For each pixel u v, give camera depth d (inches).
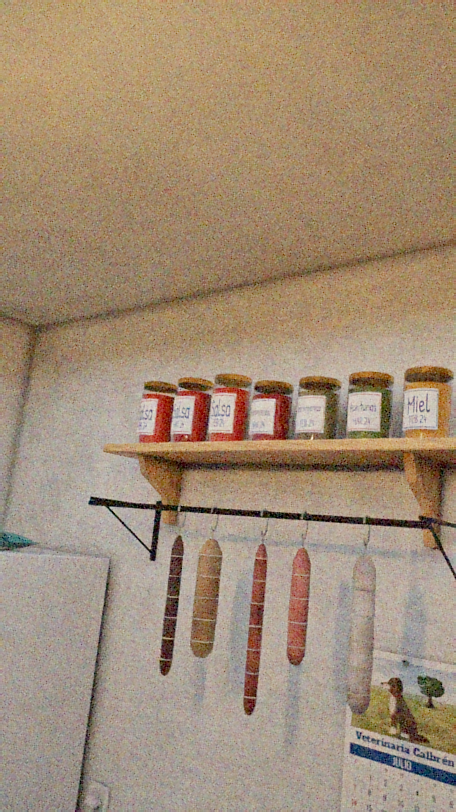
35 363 102.18
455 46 38.86
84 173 57.02
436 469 57.26
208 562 57.85
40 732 70.97
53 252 74.33
